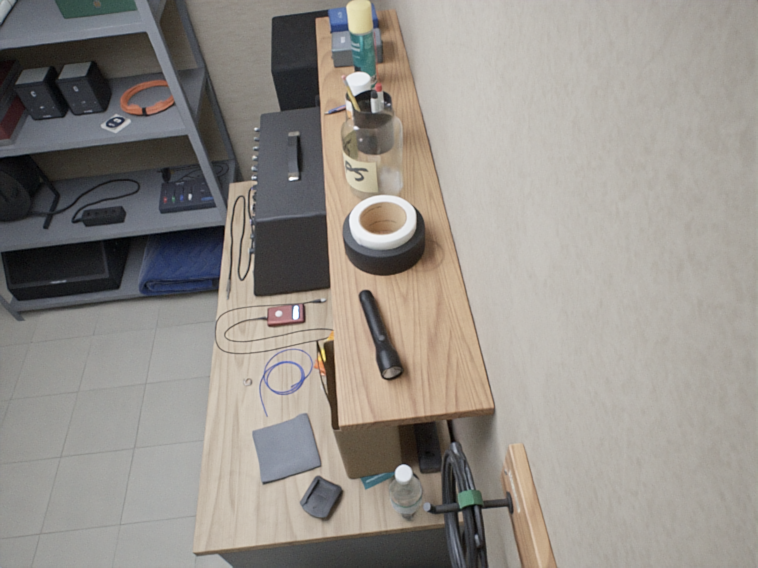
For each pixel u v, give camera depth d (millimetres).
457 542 771
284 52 1896
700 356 263
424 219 1014
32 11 1829
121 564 2029
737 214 225
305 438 1312
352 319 888
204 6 2107
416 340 855
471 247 820
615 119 320
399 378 816
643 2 276
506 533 814
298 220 1377
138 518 2127
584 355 414
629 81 299
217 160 2654
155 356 2581
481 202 713
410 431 1319
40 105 2062
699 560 286
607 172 339
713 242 243
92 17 1767
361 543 1247
